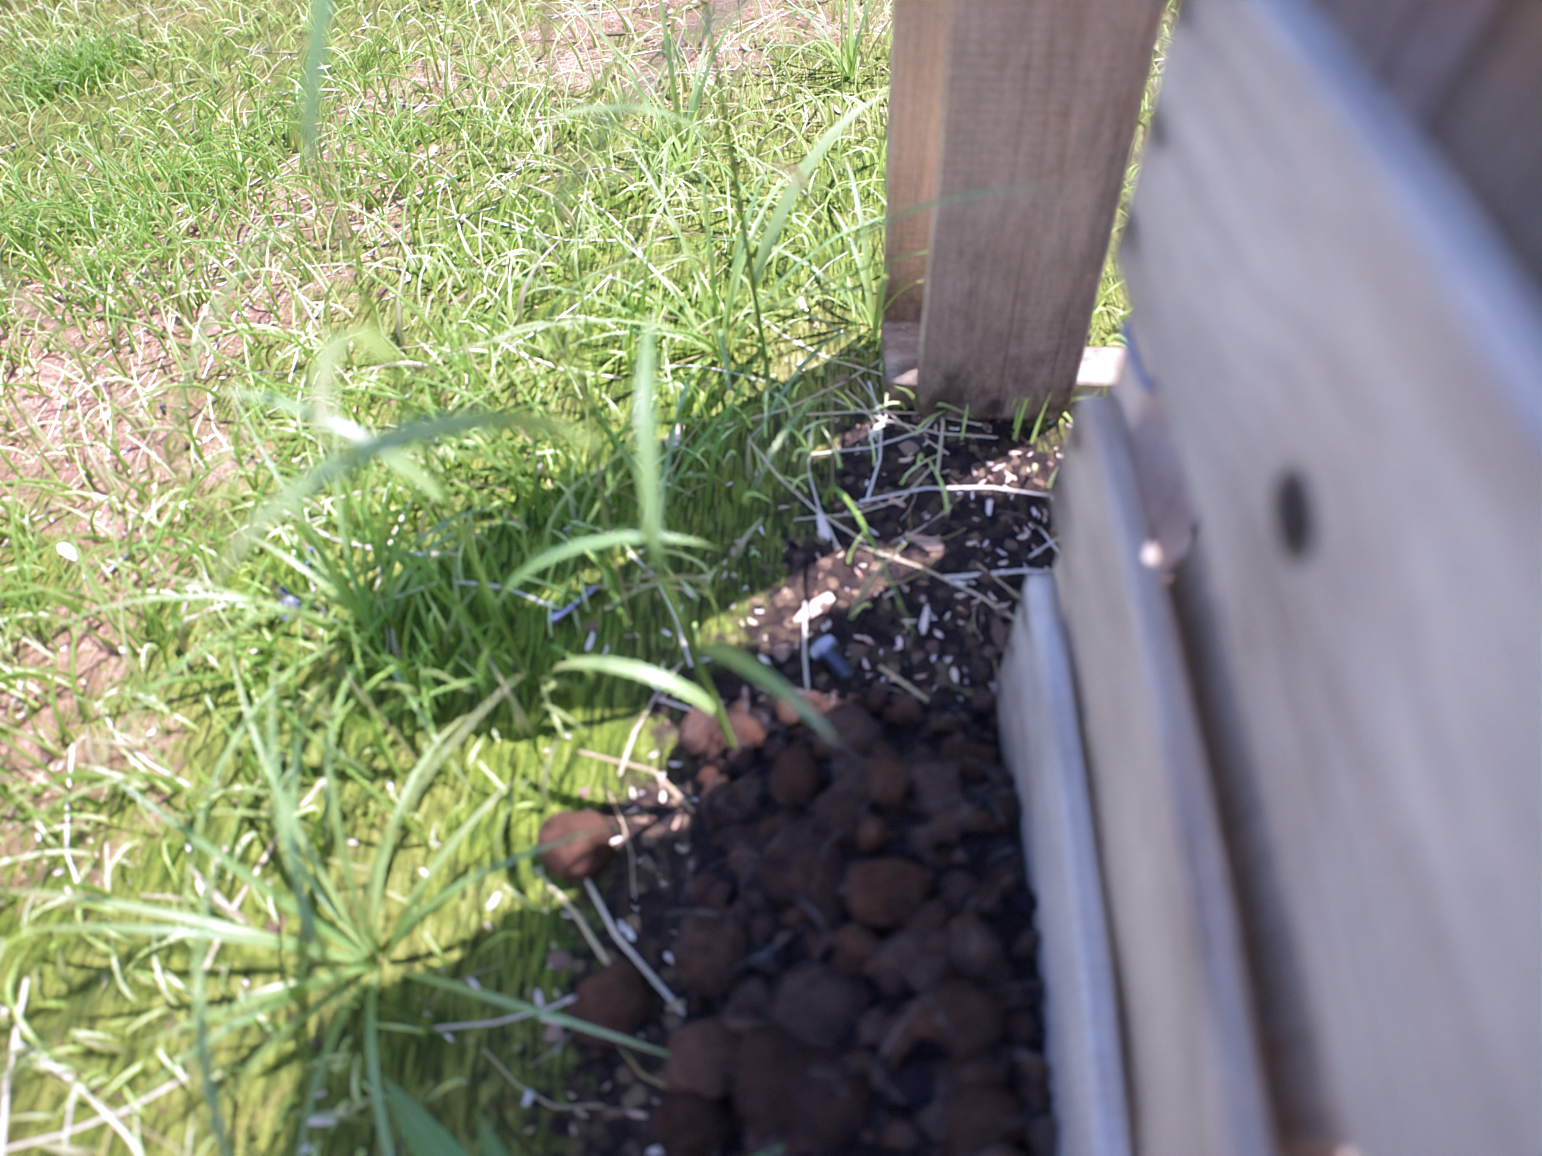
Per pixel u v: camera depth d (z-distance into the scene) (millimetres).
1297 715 217
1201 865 290
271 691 449
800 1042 470
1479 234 158
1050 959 463
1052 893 466
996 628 712
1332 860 197
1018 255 692
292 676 622
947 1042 457
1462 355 152
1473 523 151
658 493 416
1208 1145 253
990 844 532
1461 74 208
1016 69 571
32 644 707
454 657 649
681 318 882
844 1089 444
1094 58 561
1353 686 192
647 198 992
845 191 1033
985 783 577
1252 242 236
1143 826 330
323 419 274
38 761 641
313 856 563
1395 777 174
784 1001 472
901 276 837
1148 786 327
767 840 574
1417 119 273
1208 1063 258
